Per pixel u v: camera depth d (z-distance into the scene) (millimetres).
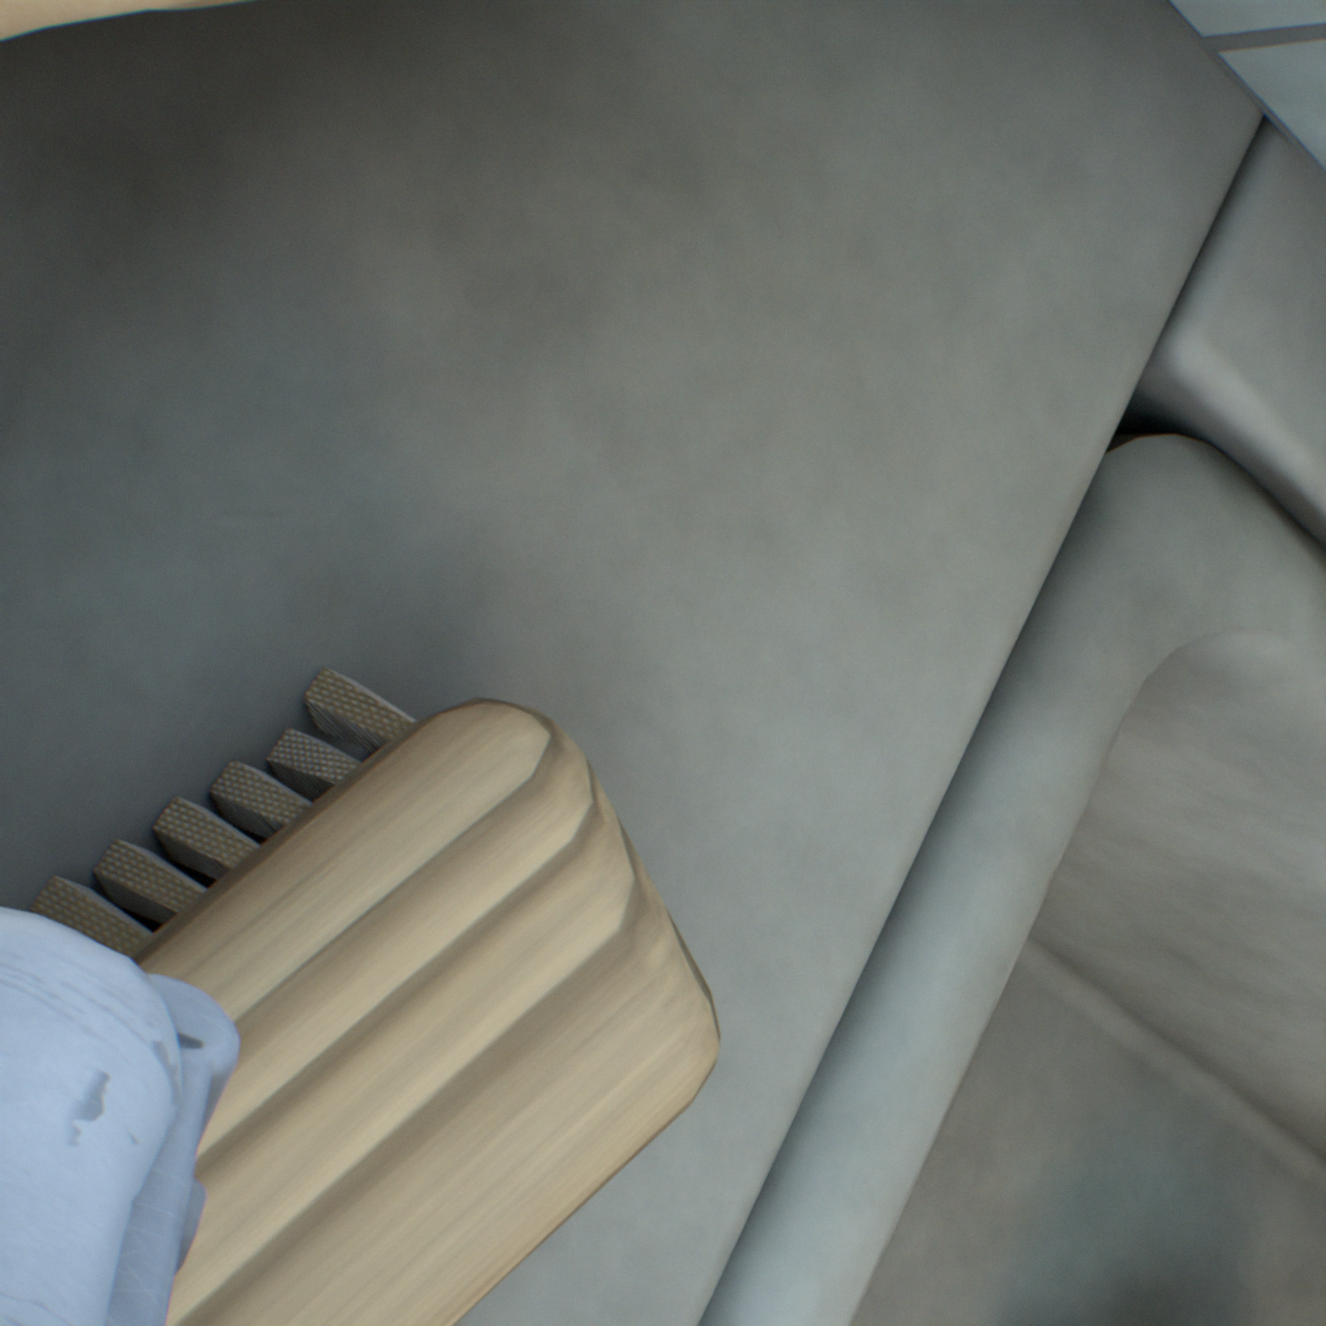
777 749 432
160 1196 82
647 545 414
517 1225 354
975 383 449
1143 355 471
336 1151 336
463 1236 348
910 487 443
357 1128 338
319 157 374
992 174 446
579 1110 357
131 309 360
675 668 419
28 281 350
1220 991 672
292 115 371
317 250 375
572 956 354
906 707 447
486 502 396
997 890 463
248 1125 329
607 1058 359
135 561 364
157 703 368
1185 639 483
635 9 402
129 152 357
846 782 441
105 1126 82
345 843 339
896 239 436
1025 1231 712
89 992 86
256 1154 330
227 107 365
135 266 359
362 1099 338
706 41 410
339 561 383
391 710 371
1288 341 491
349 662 385
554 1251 416
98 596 361
